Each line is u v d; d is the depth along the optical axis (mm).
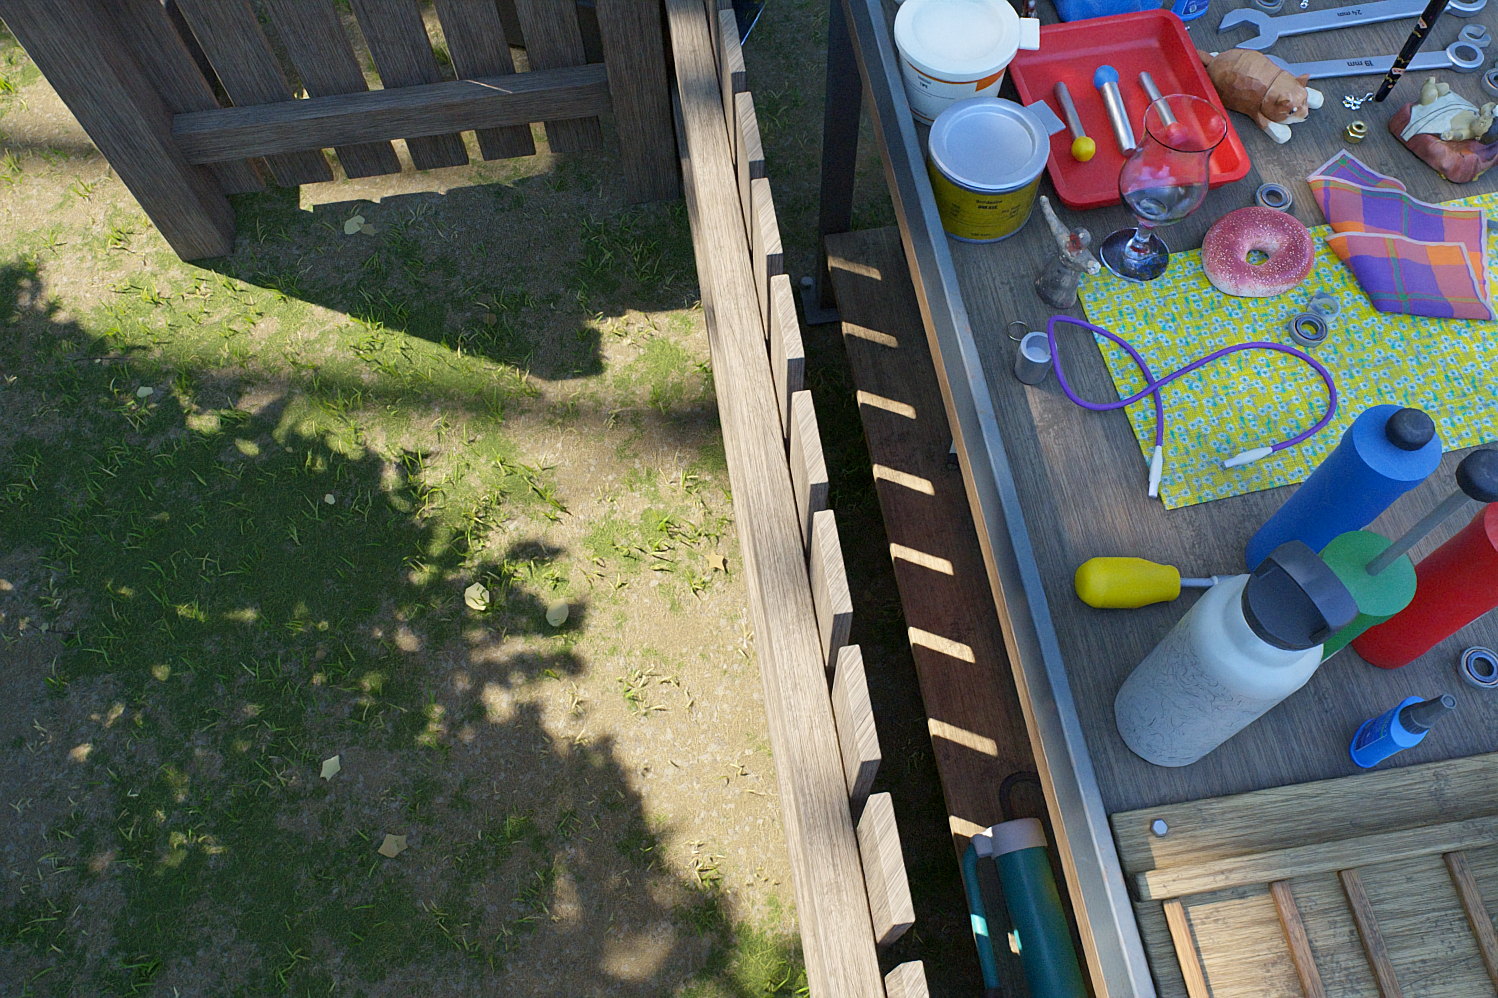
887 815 828
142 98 1673
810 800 963
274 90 1772
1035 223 1032
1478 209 1023
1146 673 756
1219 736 733
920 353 1611
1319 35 1130
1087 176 1051
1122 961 712
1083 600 851
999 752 1364
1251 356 966
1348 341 971
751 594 1419
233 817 1528
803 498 1018
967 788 1346
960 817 1332
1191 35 1132
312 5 1648
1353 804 793
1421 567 766
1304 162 1060
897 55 1125
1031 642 816
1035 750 846
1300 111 1047
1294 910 756
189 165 1810
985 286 1003
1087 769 758
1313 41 1126
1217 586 672
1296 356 965
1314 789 798
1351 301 989
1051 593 877
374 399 1810
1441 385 951
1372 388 951
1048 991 1200
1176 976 747
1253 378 956
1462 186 1045
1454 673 846
